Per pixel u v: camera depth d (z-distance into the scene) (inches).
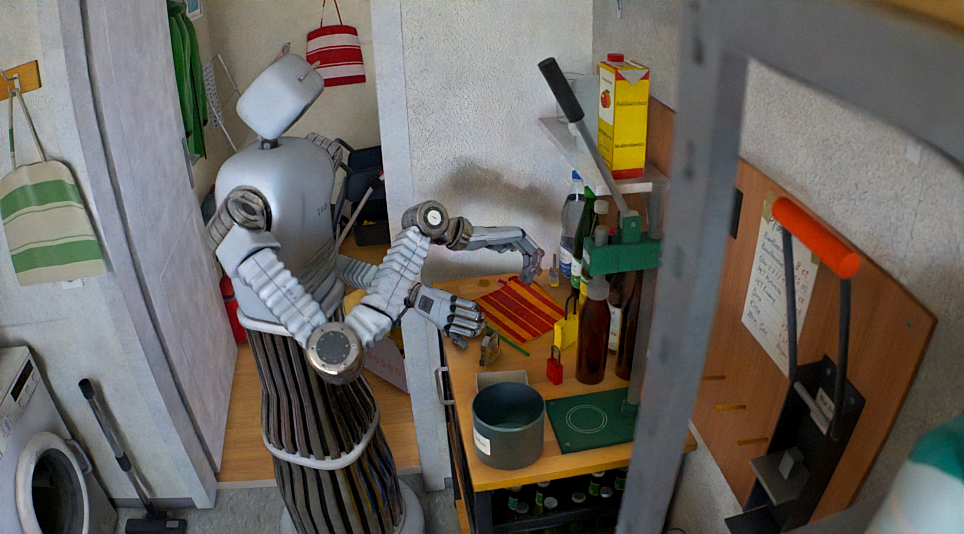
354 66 134.11
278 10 126.04
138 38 70.26
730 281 38.47
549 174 66.21
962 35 4.99
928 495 11.00
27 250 56.41
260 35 128.12
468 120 61.68
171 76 86.18
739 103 10.25
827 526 18.25
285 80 42.54
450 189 65.17
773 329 33.68
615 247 39.85
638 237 40.01
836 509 27.61
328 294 56.35
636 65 42.14
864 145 24.44
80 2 52.18
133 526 76.89
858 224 25.79
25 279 57.73
